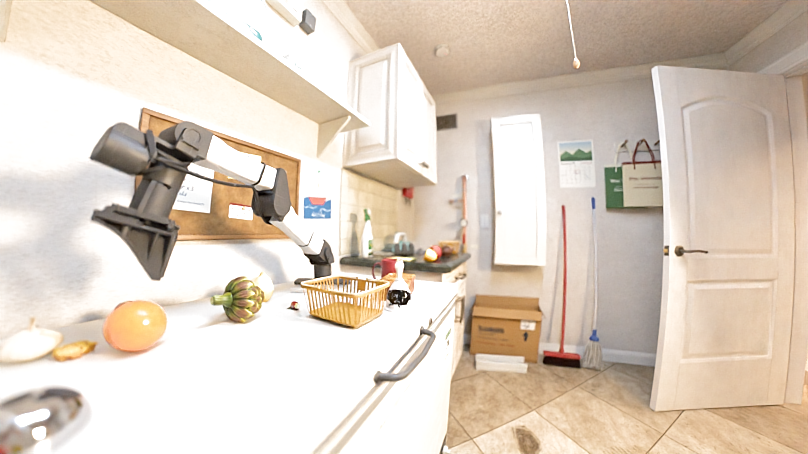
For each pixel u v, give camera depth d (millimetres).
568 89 1672
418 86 1411
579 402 1145
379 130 1181
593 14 1085
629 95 1480
